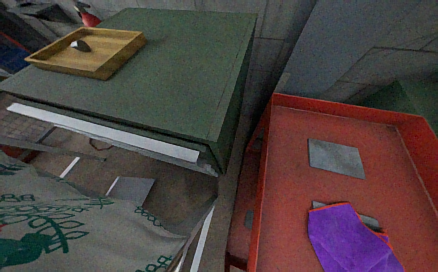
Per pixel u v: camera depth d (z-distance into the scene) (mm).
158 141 267
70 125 301
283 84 575
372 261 214
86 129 292
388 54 574
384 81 683
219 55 355
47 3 801
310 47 413
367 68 648
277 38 637
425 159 302
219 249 839
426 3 425
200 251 679
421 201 282
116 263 119
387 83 688
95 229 137
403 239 252
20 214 124
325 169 322
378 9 303
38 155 1261
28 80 338
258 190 291
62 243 108
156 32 448
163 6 647
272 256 248
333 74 472
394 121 362
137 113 261
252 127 1282
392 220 267
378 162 328
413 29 485
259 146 1195
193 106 263
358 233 248
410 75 625
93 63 347
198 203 981
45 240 104
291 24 572
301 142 366
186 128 236
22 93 312
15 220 110
